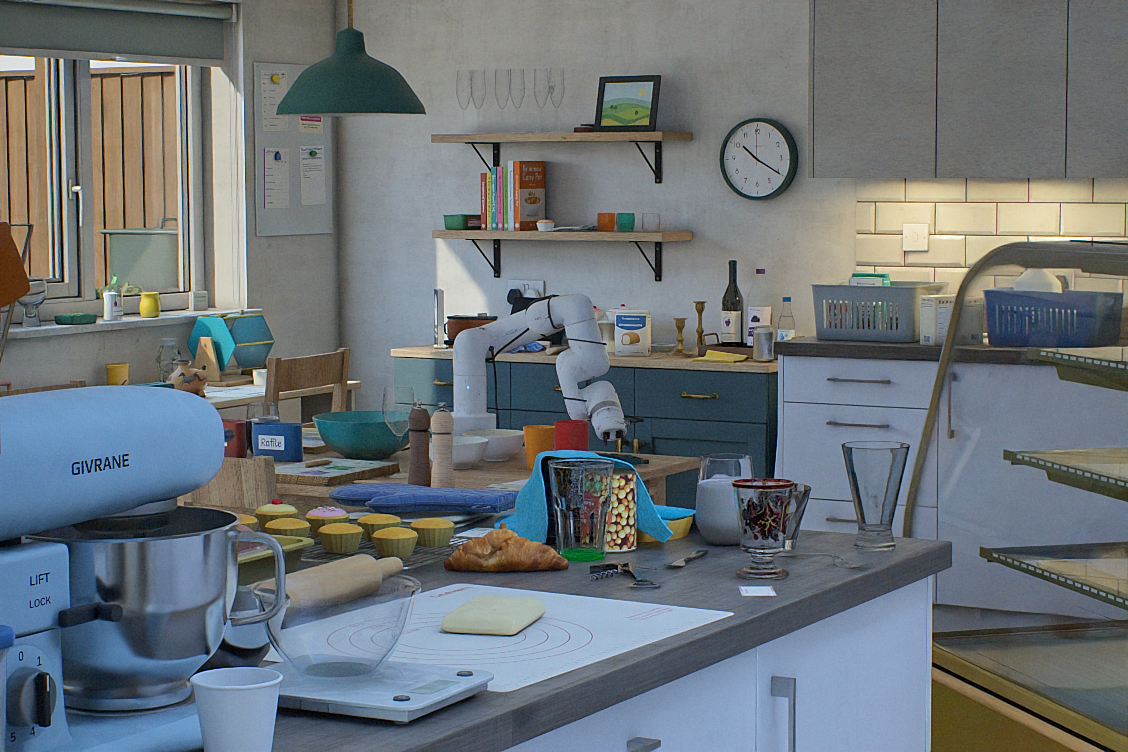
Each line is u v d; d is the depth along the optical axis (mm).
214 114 8256
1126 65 6821
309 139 8516
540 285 8290
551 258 8269
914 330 7108
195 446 2199
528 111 8267
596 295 8192
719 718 2791
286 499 5279
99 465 2078
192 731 2132
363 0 8570
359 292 8683
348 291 8707
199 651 2174
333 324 8706
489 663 2546
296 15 8430
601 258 8171
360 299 8683
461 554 3119
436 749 2216
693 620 2783
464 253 8445
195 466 2202
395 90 5455
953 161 7103
